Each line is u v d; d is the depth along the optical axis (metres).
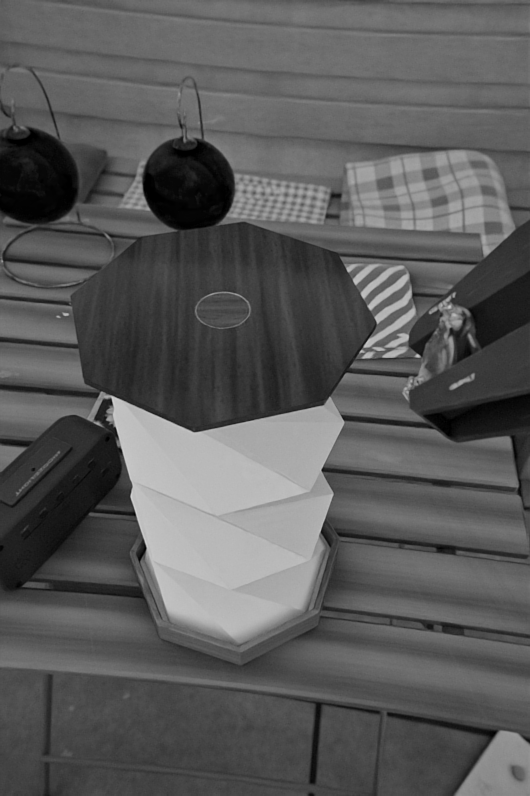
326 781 1.139
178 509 0.420
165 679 0.511
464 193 1.333
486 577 0.566
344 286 0.384
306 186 1.477
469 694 0.506
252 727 1.187
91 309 0.367
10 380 0.705
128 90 1.499
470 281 0.306
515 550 0.584
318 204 1.460
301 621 0.513
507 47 1.341
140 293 0.377
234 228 0.420
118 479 0.625
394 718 1.201
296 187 1.476
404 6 1.377
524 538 0.591
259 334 0.357
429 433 0.666
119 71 1.545
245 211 1.445
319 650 0.523
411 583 0.561
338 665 0.517
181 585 0.478
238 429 0.347
